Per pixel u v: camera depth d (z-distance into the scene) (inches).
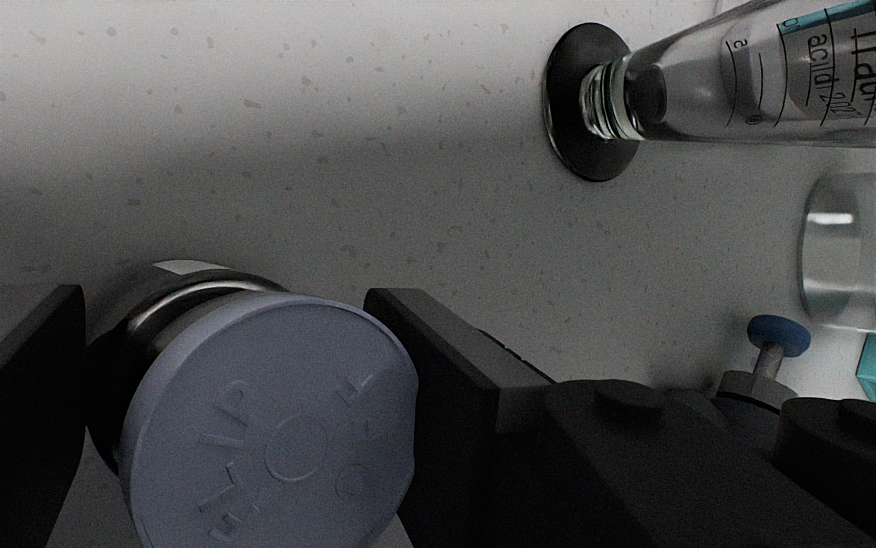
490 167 5.10
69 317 2.34
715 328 7.77
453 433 1.97
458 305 4.99
